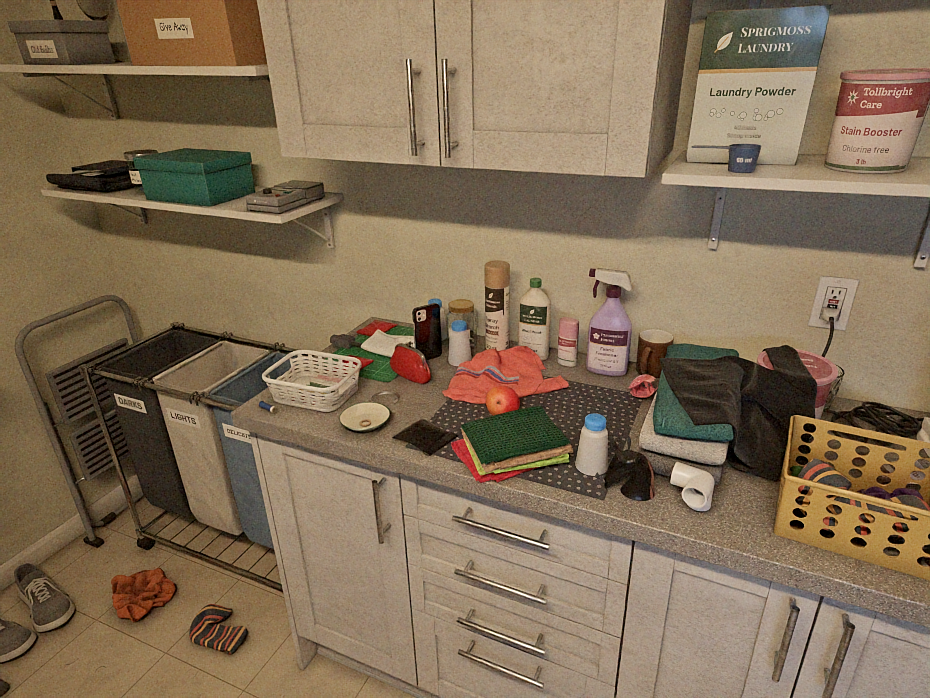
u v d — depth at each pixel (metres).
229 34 1.384
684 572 1.095
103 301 2.184
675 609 1.149
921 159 1.136
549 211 1.505
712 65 1.116
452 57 1.136
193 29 1.419
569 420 1.328
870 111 1.012
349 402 1.421
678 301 1.463
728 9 1.191
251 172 1.741
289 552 1.606
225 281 2.094
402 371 1.500
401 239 1.722
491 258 1.626
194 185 1.622
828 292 1.315
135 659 1.890
